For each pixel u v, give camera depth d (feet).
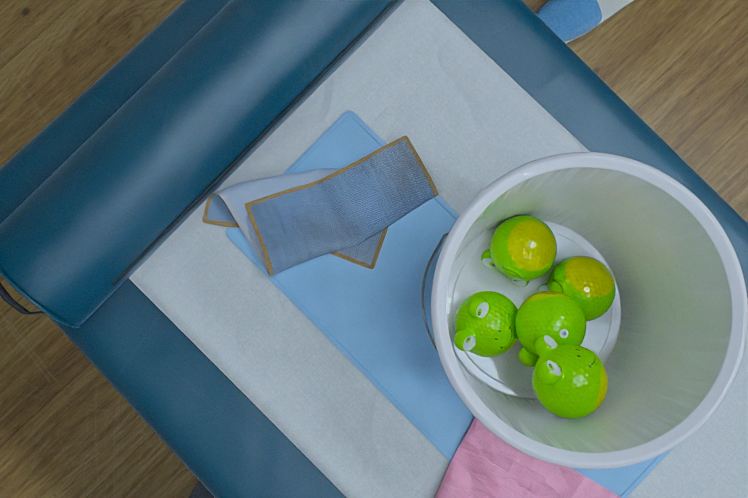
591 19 5.769
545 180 2.669
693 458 3.300
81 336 3.372
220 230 3.385
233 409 3.328
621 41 5.887
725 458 3.300
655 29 5.895
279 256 3.266
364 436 3.306
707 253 2.580
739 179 5.795
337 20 3.257
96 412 5.645
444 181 3.402
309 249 3.284
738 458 3.300
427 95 3.437
